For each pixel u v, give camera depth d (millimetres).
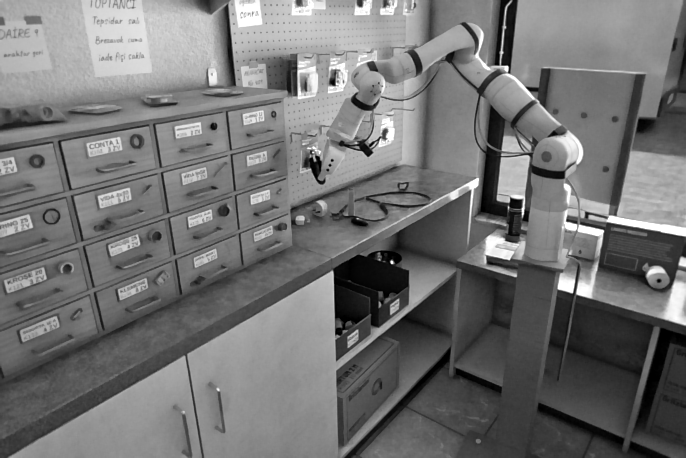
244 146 1273
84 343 1058
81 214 988
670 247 1841
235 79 1490
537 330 1439
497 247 2119
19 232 906
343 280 1877
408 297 1977
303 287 1359
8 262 904
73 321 1025
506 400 1574
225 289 1269
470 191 2154
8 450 835
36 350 980
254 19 1492
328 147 1385
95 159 985
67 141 936
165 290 1184
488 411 2111
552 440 1961
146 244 1117
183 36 1350
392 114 2028
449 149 2442
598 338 2272
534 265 1358
